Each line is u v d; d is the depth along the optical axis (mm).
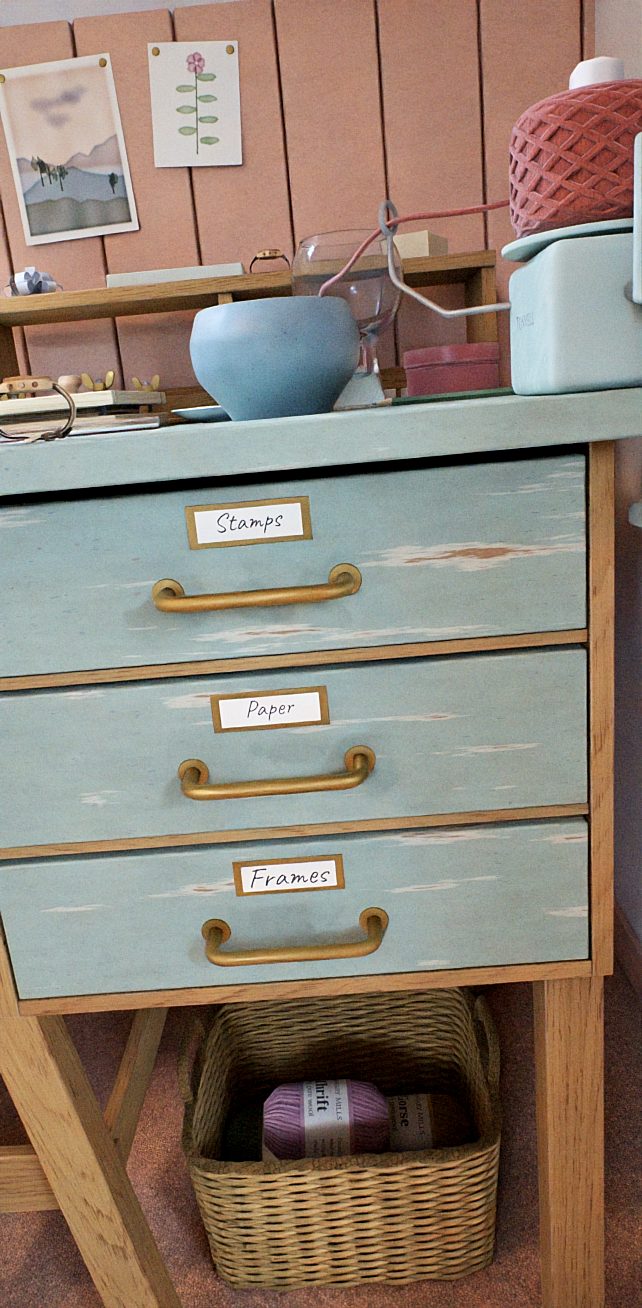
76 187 1091
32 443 486
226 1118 969
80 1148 654
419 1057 1022
